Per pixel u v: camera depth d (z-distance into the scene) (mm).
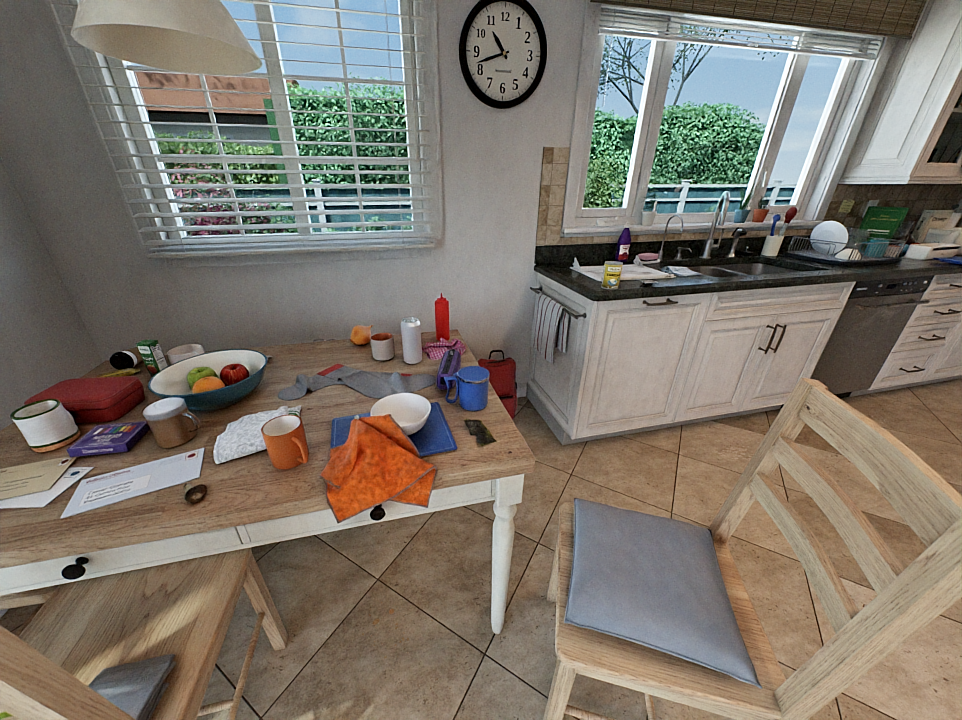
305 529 803
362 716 998
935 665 1102
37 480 759
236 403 1037
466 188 1848
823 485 688
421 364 1260
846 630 571
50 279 1560
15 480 759
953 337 2347
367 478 742
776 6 1753
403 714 1001
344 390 1102
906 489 543
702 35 1813
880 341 2180
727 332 1867
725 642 696
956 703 1021
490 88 1672
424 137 1694
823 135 2275
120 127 1438
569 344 1840
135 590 859
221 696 1037
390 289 1978
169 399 868
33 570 689
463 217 1905
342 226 1683
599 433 1951
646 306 1663
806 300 1898
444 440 876
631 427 1993
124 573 897
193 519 680
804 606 1256
